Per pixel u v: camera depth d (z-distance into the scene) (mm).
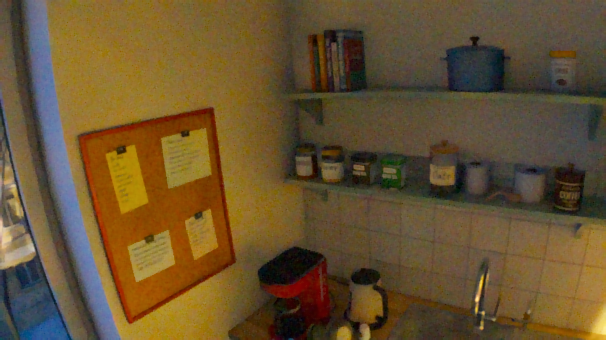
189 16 1204
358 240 1714
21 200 1045
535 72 1111
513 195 1133
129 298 1092
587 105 1031
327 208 1772
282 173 1695
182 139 1223
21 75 998
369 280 1404
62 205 1063
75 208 985
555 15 1019
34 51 933
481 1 1151
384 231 1619
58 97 884
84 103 948
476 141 1297
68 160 925
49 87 902
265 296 1669
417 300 1579
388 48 1404
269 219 1648
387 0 1350
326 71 1394
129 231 1085
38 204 1065
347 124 1603
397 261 1617
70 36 887
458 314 1435
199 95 1280
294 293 1290
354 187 1422
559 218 995
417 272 1570
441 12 1246
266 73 1548
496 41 1161
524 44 1108
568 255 1166
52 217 1125
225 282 1457
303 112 1722
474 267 1406
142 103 1101
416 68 1361
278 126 1643
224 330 1467
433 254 1503
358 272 1469
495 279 1361
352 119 1583
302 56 1645
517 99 995
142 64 1085
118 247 1056
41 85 944
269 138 1602
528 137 1180
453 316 1430
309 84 1663
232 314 1501
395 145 1497
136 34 1053
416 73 1366
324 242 1837
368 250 1695
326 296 1465
